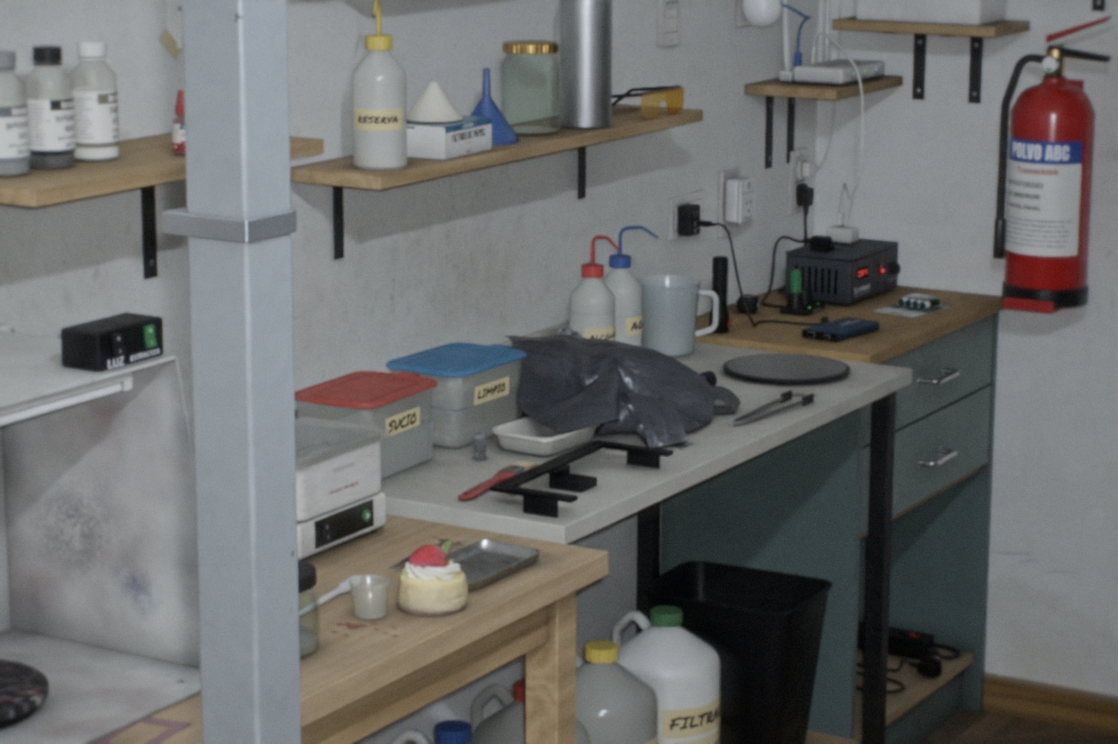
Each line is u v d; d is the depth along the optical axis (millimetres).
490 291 3916
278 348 1354
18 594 2755
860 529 4277
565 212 4082
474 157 3531
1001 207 4568
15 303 3014
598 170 4158
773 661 4054
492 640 2947
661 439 3572
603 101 3834
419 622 2807
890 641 4820
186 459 2599
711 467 3514
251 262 1326
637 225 4291
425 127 3502
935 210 4756
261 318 1338
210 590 1376
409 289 3724
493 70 3852
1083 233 4499
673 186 4385
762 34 4610
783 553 4335
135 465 2635
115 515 2662
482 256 3885
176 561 2631
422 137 3508
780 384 3972
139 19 3147
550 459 3510
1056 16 4570
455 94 3771
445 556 2853
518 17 3896
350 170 3395
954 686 4828
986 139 4679
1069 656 4781
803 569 4321
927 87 4720
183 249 3270
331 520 3054
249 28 1302
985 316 4613
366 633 2769
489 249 3900
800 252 4619
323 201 3518
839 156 4836
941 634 4872
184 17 1314
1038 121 4444
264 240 1333
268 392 1351
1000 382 4752
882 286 4697
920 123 4740
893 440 4107
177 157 2990
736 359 4100
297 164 3457
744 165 4607
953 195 4732
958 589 4836
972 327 4610
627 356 3793
